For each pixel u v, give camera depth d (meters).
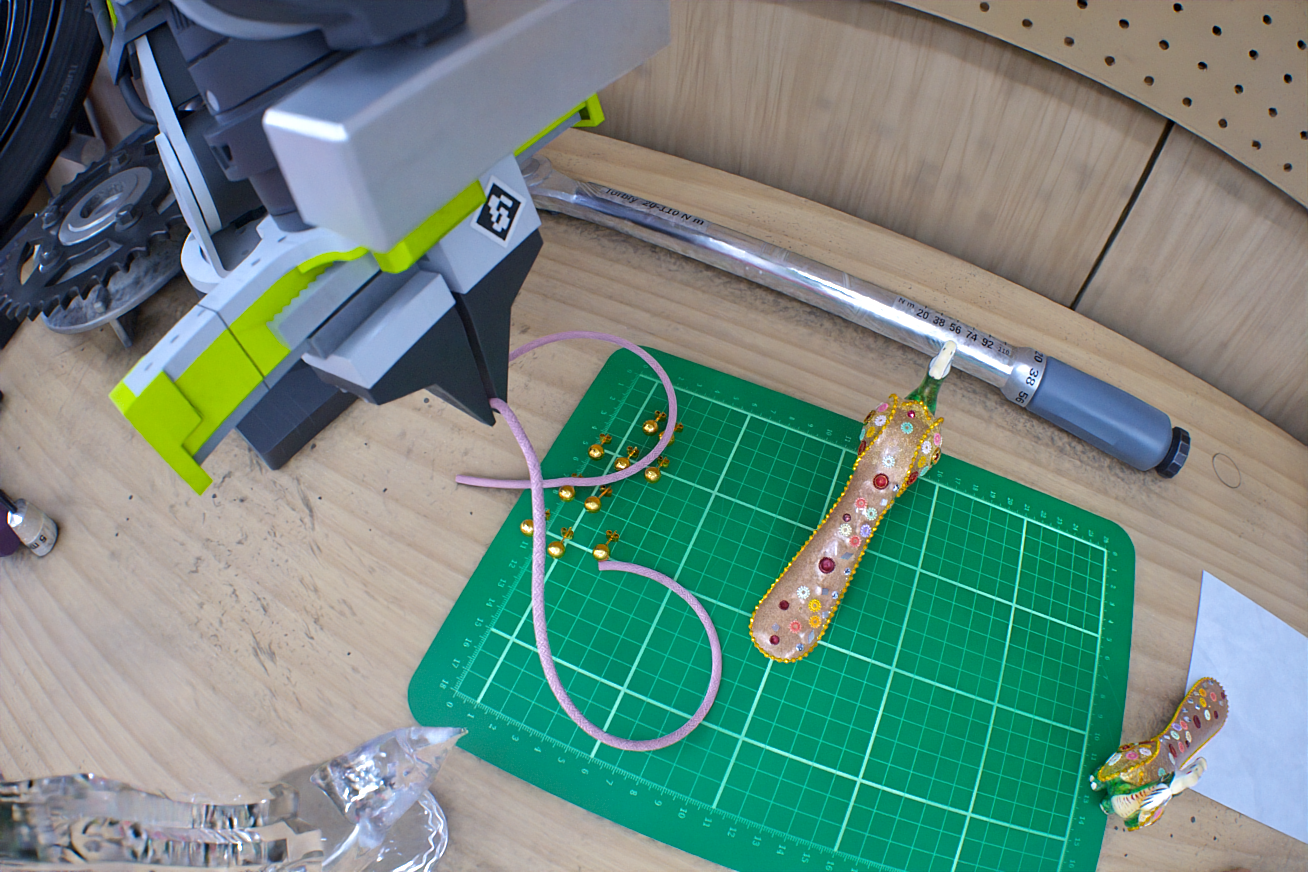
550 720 0.253
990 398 0.365
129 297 0.328
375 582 0.283
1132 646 0.281
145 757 0.222
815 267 0.372
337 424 0.329
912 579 0.296
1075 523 0.317
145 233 0.307
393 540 0.295
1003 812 0.236
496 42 0.098
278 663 0.257
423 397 0.342
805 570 0.281
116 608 0.259
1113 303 0.409
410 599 0.280
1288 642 0.279
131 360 0.349
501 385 0.239
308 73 0.127
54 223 0.319
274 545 0.288
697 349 0.370
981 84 0.349
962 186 0.408
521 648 0.269
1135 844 0.226
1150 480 0.339
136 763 0.219
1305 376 0.347
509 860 0.223
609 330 0.375
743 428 0.338
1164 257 0.362
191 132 0.213
